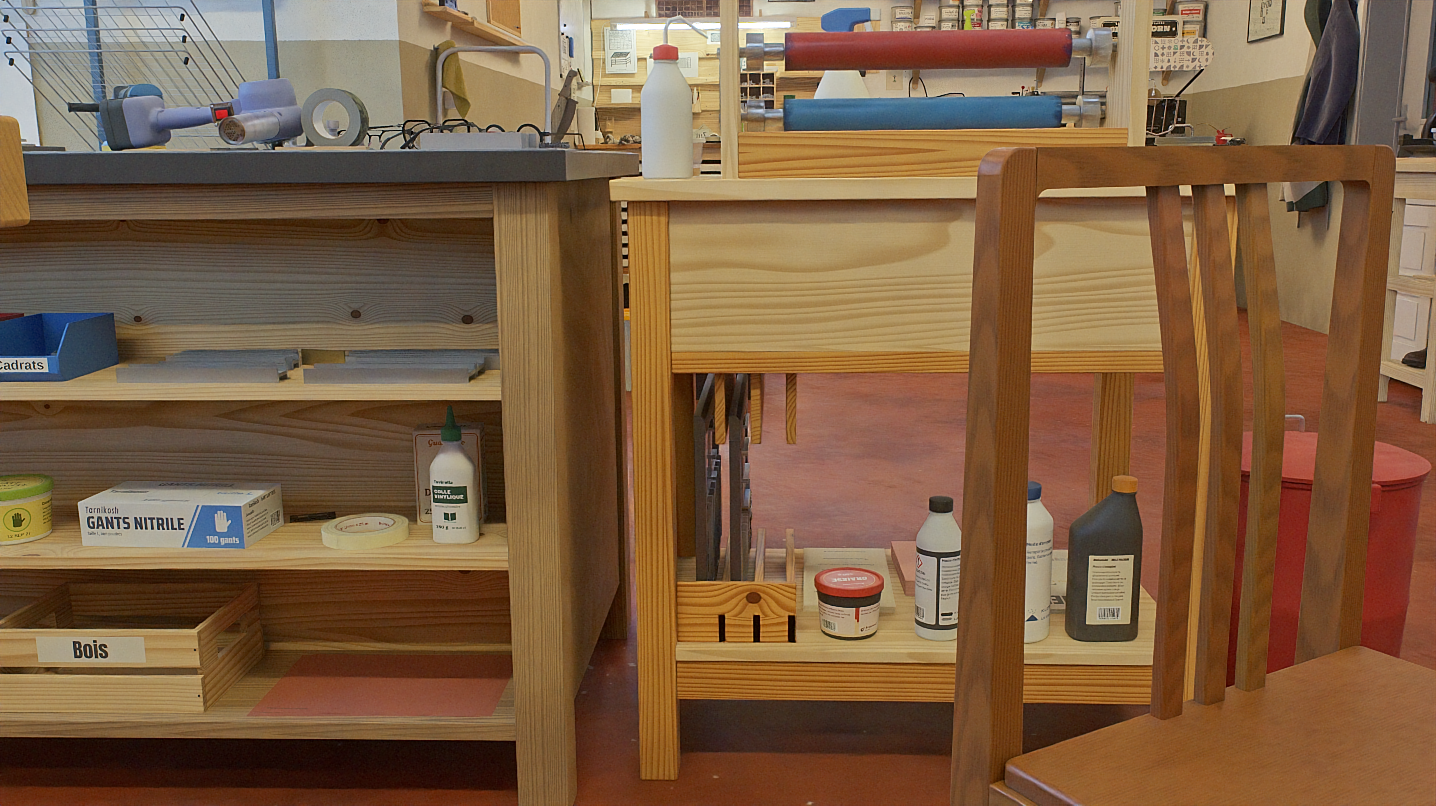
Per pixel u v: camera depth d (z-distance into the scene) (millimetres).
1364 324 1070
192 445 1937
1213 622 988
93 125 4348
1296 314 6733
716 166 7835
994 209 847
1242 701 1008
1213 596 984
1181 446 935
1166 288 928
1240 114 7557
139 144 1687
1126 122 1641
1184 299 933
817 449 3939
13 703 1776
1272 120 7067
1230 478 969
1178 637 968
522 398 1629
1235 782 879
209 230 1872
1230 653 1954
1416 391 4812
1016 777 901
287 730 1739
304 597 1977
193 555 1702
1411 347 4778
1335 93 6036
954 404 4641
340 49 4262
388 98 4286
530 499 1655
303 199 1598
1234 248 1661
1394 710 991
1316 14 6267
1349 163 1028
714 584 1813
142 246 1881
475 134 1588
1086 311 1695
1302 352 5787
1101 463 2166
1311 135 6164
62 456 1950
